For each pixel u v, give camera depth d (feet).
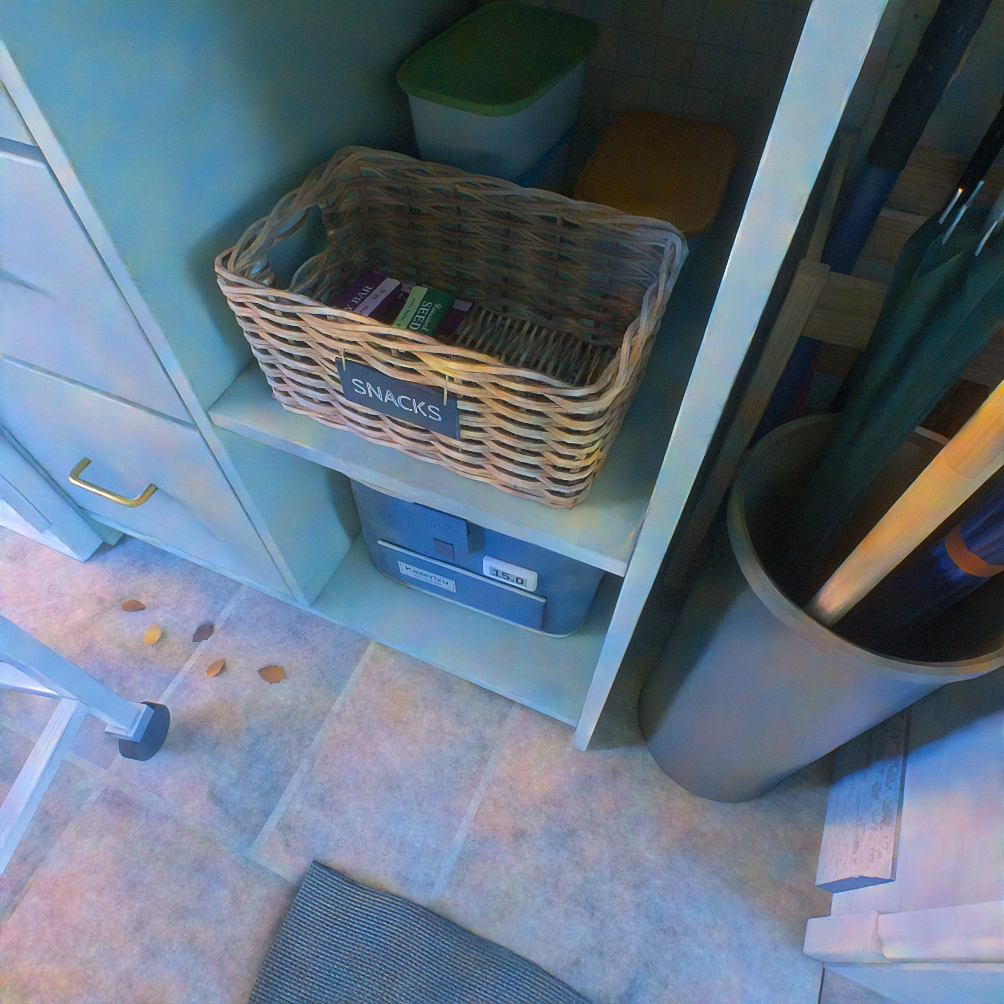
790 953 2.478
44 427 2.486
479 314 2.041
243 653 3.129
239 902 2.570
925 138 2.279
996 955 1.557
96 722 2.951
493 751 2.883
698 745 2.412
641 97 2.506
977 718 2.048
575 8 2.369
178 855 2.660
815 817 2.736
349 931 2.483
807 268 1.807
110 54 1.274
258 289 1.462
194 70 1.456
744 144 2.487
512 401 1.380
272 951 2.449
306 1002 2.365
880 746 2.501
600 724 2.946
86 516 3.227
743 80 2.330
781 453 1.856
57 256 1.544
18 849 2.672
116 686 3.042
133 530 3.101
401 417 1.589
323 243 2.094
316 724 2.946
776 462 1.861
